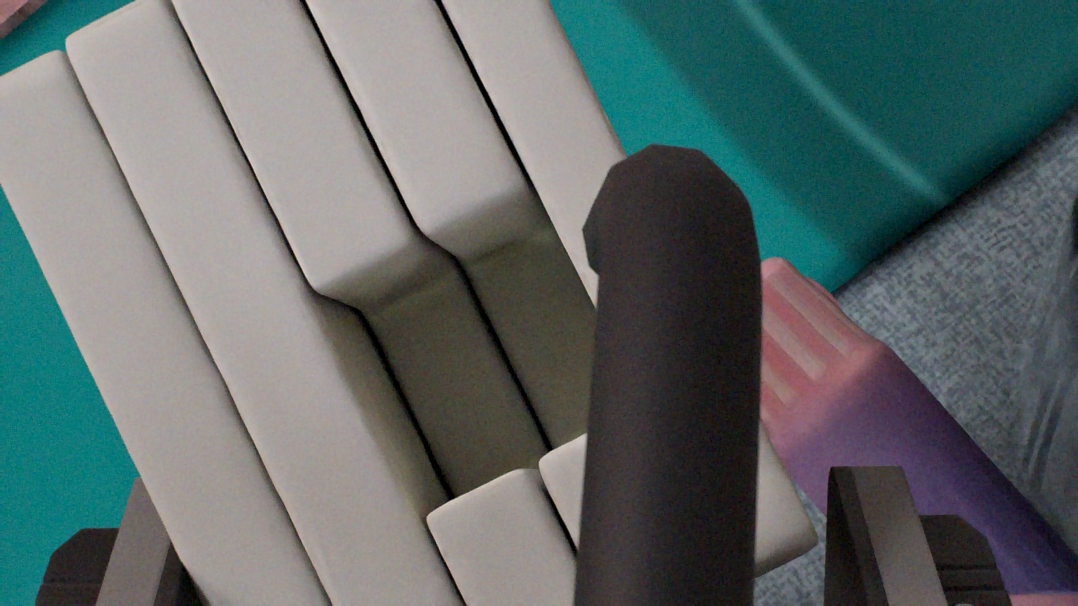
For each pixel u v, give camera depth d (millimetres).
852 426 366
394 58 227
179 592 228
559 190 225
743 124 435
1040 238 427
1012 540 367
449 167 226
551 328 253
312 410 227
